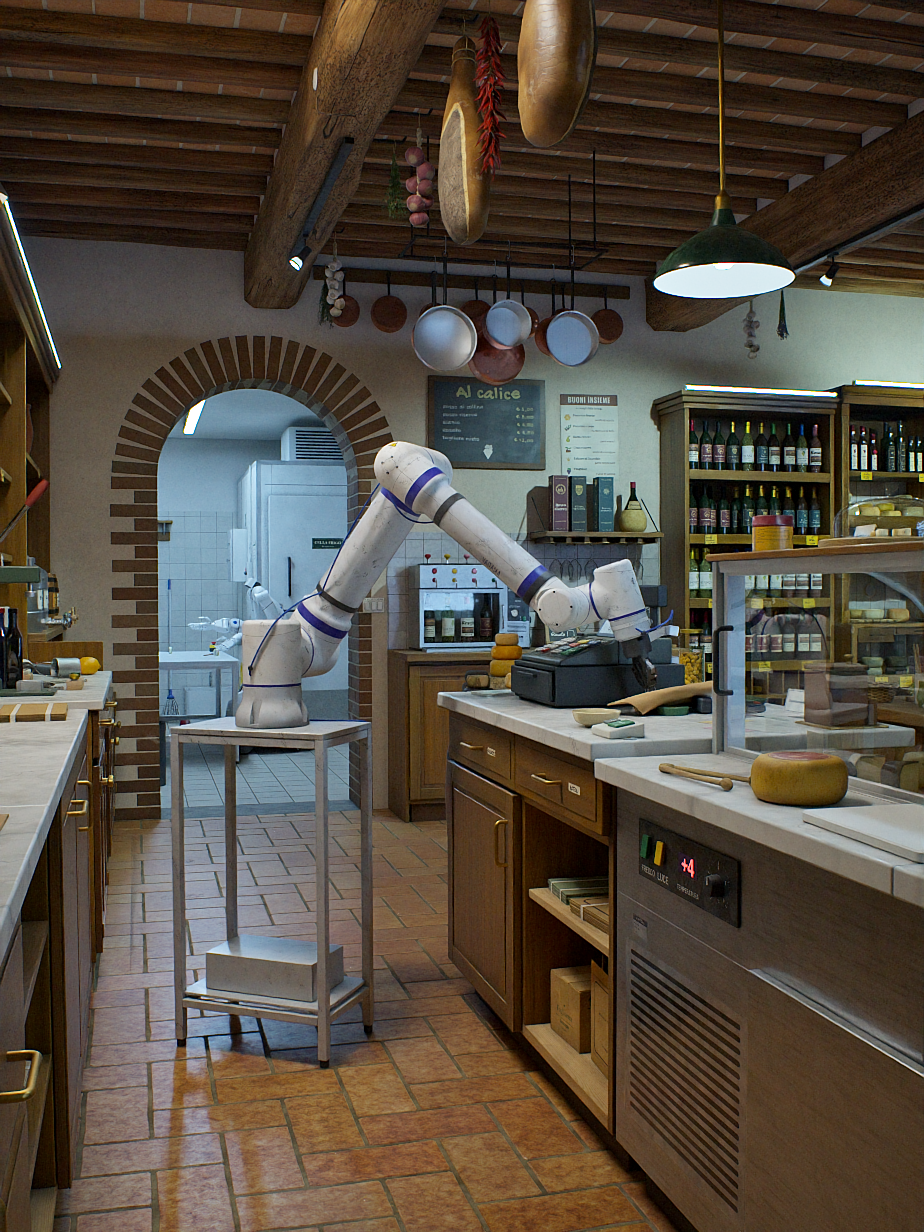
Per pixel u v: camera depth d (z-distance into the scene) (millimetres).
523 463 7000
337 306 5641
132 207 5740
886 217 5019
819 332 7513
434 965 3960
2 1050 1203
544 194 5645
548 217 6202
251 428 10895
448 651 6506
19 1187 1325
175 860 3228
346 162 4375
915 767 2303
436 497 3085
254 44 4081
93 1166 2544
